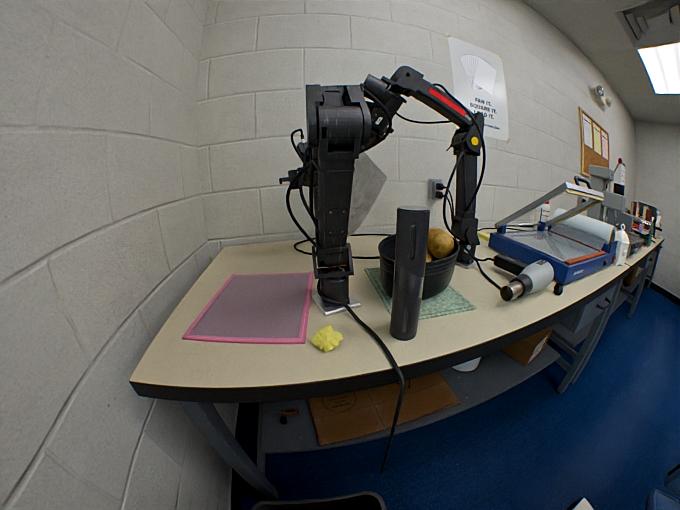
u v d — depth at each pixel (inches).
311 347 15.35
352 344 15.57
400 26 30.27
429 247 23.75
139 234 18.11
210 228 37.12
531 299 18.84
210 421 14.94
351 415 33.20
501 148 42.12
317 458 32.86
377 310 19.44
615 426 18.04
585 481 12.33
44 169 5.53
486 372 39.07
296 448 27.83
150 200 20.08
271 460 31.75
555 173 47.40
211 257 38.77
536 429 29.77
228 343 15.40
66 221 8.39
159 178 21.71
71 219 8.91
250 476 19.49
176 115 23.84
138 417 12.33
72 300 8.67
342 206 15.48
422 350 14.56
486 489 21.98
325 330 14.97
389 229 43.49
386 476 28.89
